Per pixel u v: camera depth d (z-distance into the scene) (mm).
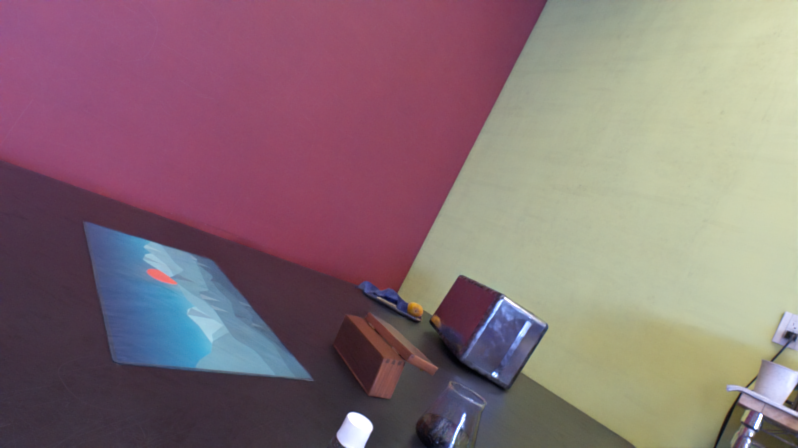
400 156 2113
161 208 1435
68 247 657
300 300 1074
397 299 1674
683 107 1766
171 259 860
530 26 2489
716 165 1605
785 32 1623
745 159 1551
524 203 2105
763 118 1563
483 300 1304
